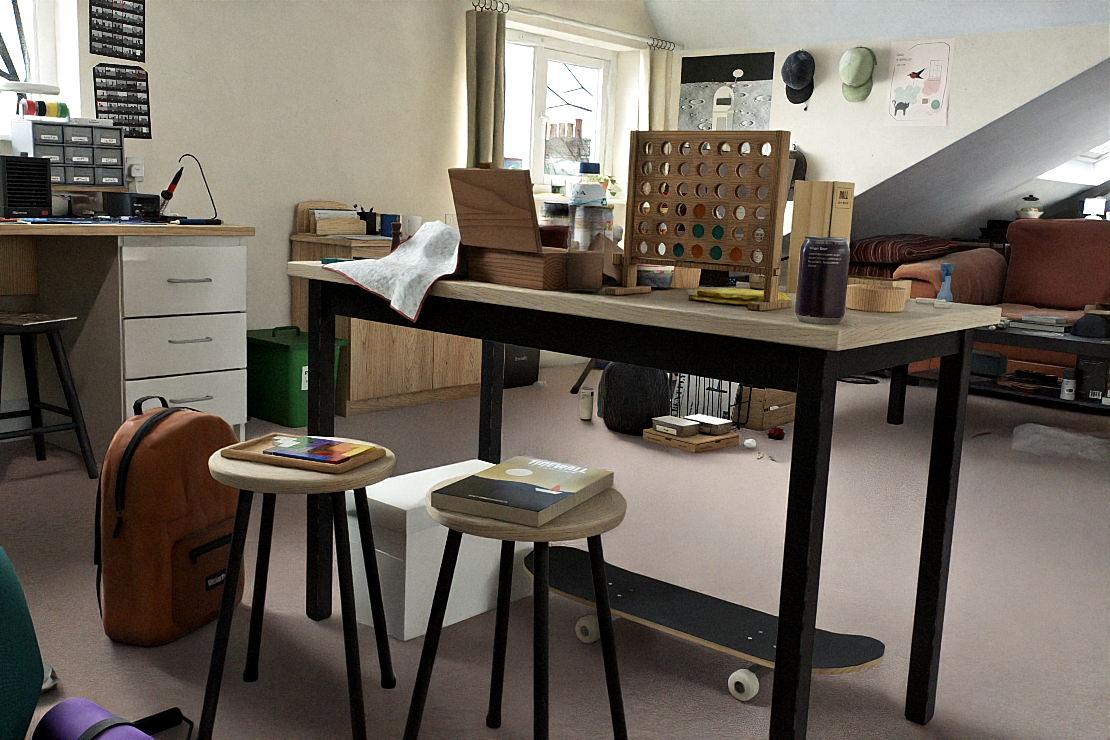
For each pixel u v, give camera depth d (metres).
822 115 5.524
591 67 5.932
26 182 3.254
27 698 1.532
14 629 1.520
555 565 2.350
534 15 5.066
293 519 2.934
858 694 2.033
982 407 5.113
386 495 2.216
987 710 1.994
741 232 5.216
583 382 5.303
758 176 1.617
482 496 1.513
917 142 5.215
